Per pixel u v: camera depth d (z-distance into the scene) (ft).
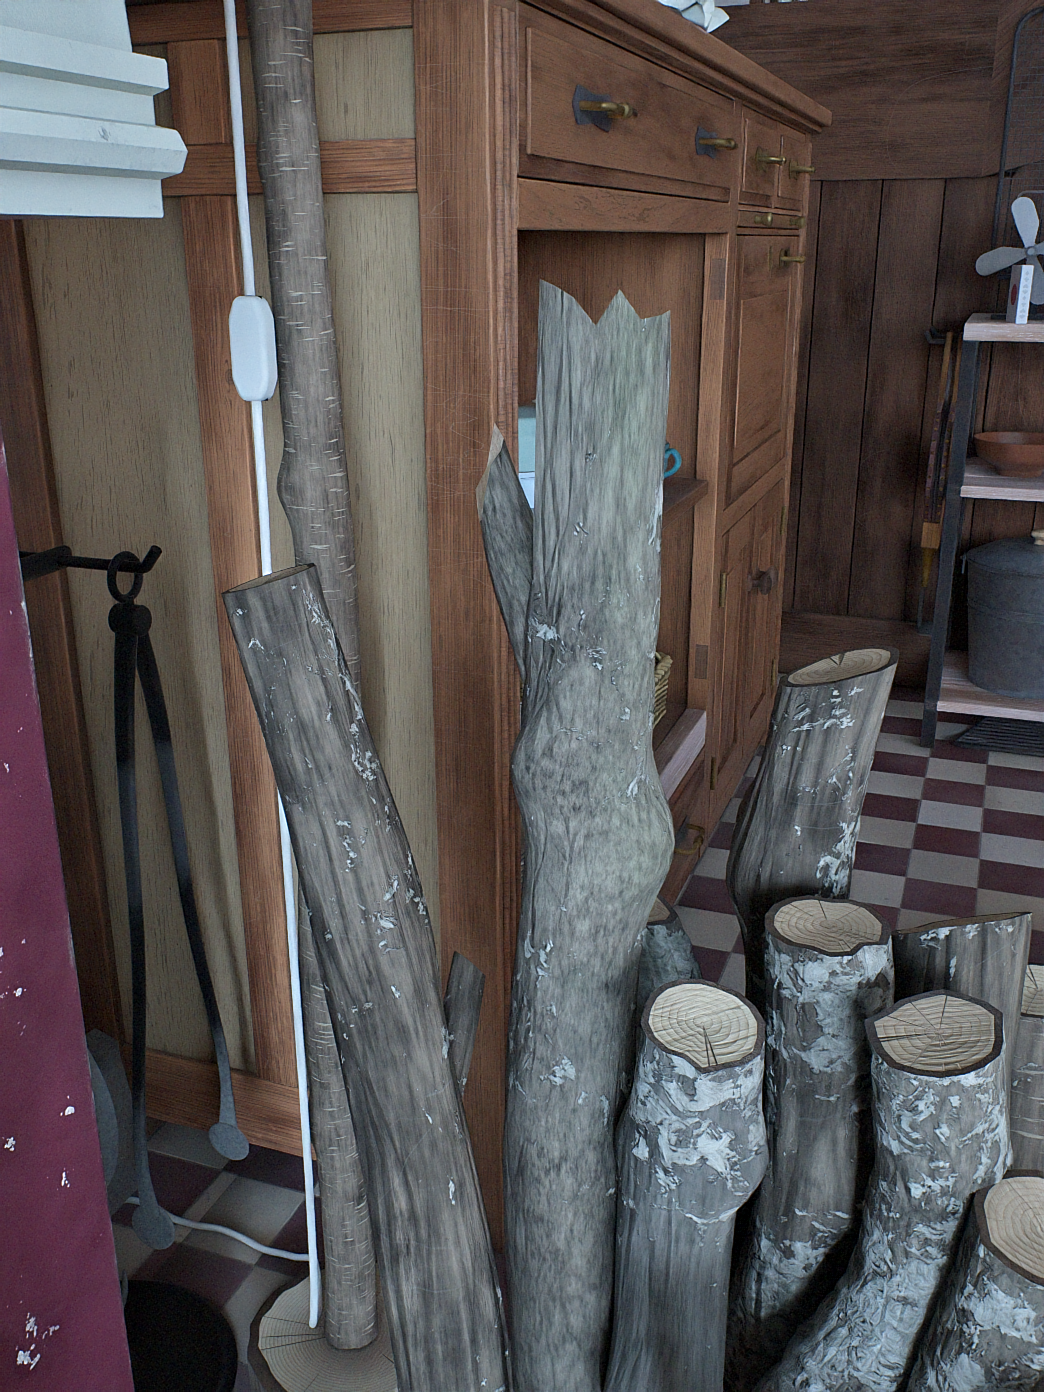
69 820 3.983
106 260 3.356
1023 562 7.504
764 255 6.043
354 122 3.009
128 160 1.454
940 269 8.045
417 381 3.159
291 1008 3.936
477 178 2.914
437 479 3.184
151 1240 3.280
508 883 3.538
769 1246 1.569
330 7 2.921
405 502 3.275
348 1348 3.429
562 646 1.382
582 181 3.503
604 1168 1.479
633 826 1.428
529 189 3.141
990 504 8.380
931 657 7.656
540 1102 1.464
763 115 5.669
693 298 5.444
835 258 8.238
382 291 3.117
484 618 3.260
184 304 3.317
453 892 3.561
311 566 1.447
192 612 3.615
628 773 1.422
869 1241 1.405
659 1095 1.328
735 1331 1.680
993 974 1.401
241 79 3.073
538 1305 1.523
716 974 5.432
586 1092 1.459
